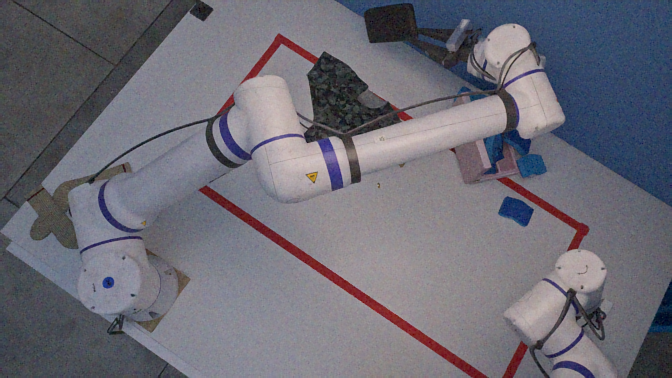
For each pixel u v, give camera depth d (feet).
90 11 8.391
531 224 5.321
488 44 3.505
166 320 4.831
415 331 4.969
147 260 4.312
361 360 4.867
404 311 5.009
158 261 4.771
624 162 5.287
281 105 3.267
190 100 5.392
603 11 3.835
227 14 5.672
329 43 5.673
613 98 4.572
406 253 5.152
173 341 4.790
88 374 7.041
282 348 4.843
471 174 5.039
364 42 5.707
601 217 5.395
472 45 3.943
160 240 5.011
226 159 3.471
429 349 4.937
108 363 7.093
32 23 8.270
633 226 5.396
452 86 5.650
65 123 7.898
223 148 3.414
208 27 5.616
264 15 5.702
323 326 4.920
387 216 5.233
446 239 5.217
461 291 5.097
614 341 5.082
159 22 8.434
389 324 4.968
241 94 3.296
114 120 5.279
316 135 5.369
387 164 3.335
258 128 3.215
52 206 4.986
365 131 5.409
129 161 5.184
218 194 5.164
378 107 5.520
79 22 8.329
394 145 3.279
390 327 4.962
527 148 5.388
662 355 7.665
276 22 5.691
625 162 5.277
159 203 3.880
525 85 3.424
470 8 4.640
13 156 7.714
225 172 3.634
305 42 5.655
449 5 4.769
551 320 3.317
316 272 5.042
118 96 5.346
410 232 5.209
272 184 3.178
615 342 5.081
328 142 3.247
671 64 3.892
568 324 3.325
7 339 7.078
